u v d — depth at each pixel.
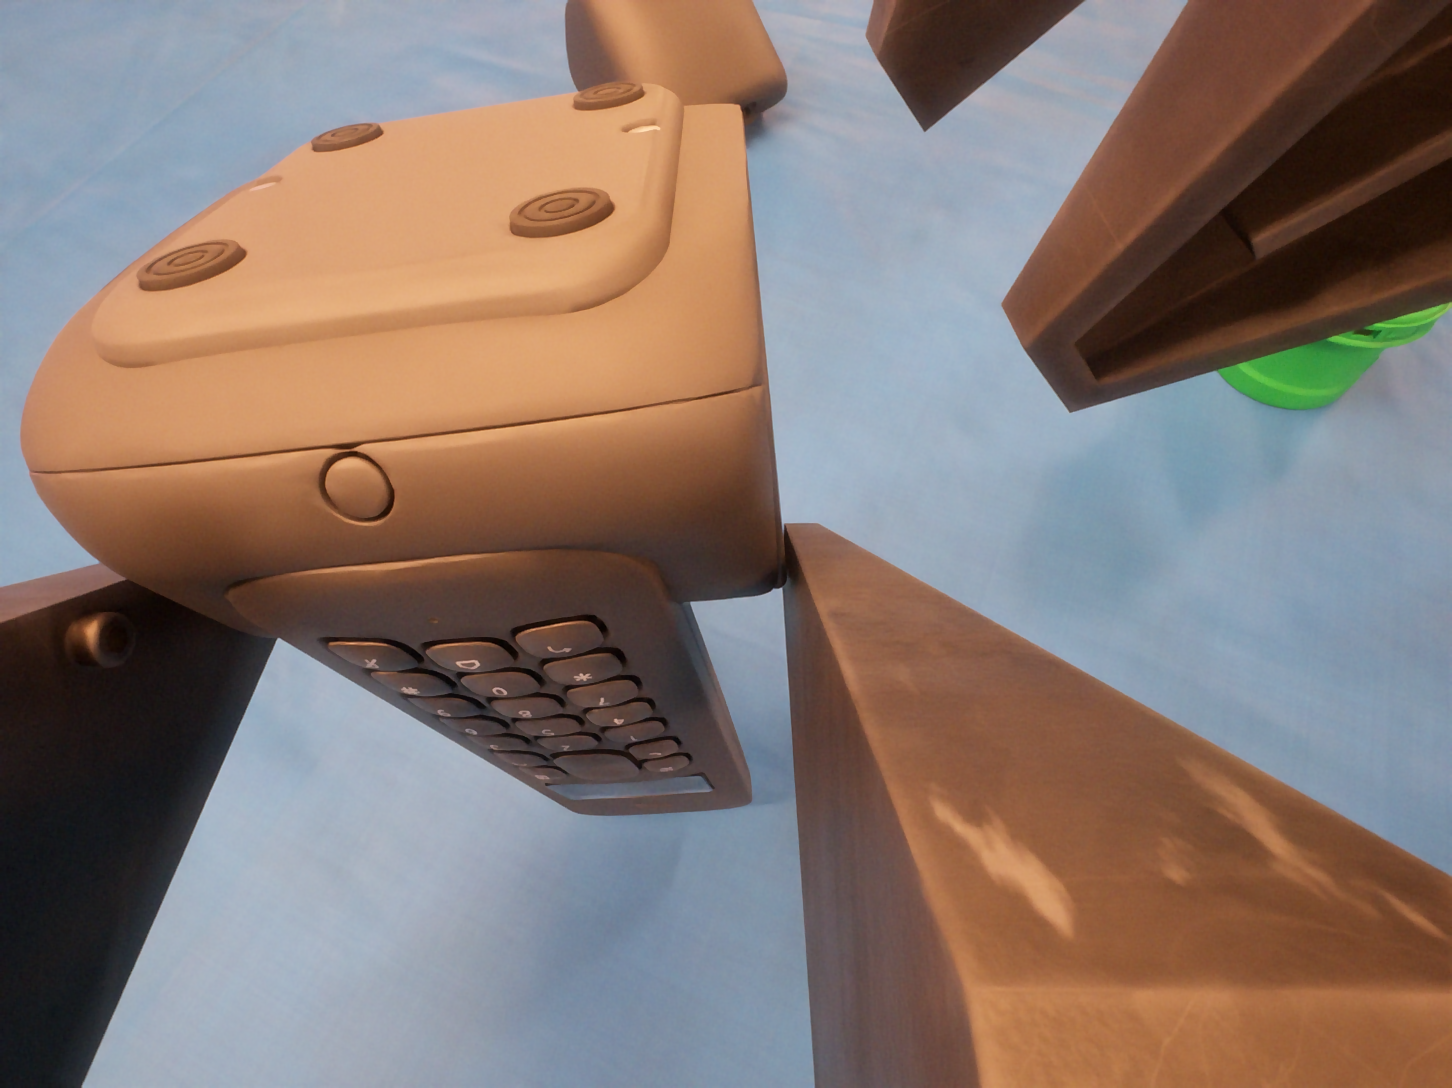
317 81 0.407
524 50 0.413
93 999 0.083
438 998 0.201
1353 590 0.245
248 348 0.071
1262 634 0.239
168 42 0.432
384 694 0.108
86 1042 0.082
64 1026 0.079
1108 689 0.054
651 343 0.067
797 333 0.307
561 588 0.079
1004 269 0.319
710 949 0.203
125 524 0.073
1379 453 0.269
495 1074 0.192
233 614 0.091
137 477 0.071
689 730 0.129
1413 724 0.224
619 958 0.203
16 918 0.074
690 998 0.198
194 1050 0.197
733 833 0.217
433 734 0.234
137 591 0.089
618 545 0.075
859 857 0.051
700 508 0.073
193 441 0.070
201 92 0.406
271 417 0.069
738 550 0.083
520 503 0.069
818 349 0.302
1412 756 0.220
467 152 0.097
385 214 0.083
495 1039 0.196
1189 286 0.057
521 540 0.072
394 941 0.207
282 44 0.426
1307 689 0.230
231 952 0.208
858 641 0.064
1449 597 0.242
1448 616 0.239
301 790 0.228
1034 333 0.056
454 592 0.077
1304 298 0.053
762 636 0.245
